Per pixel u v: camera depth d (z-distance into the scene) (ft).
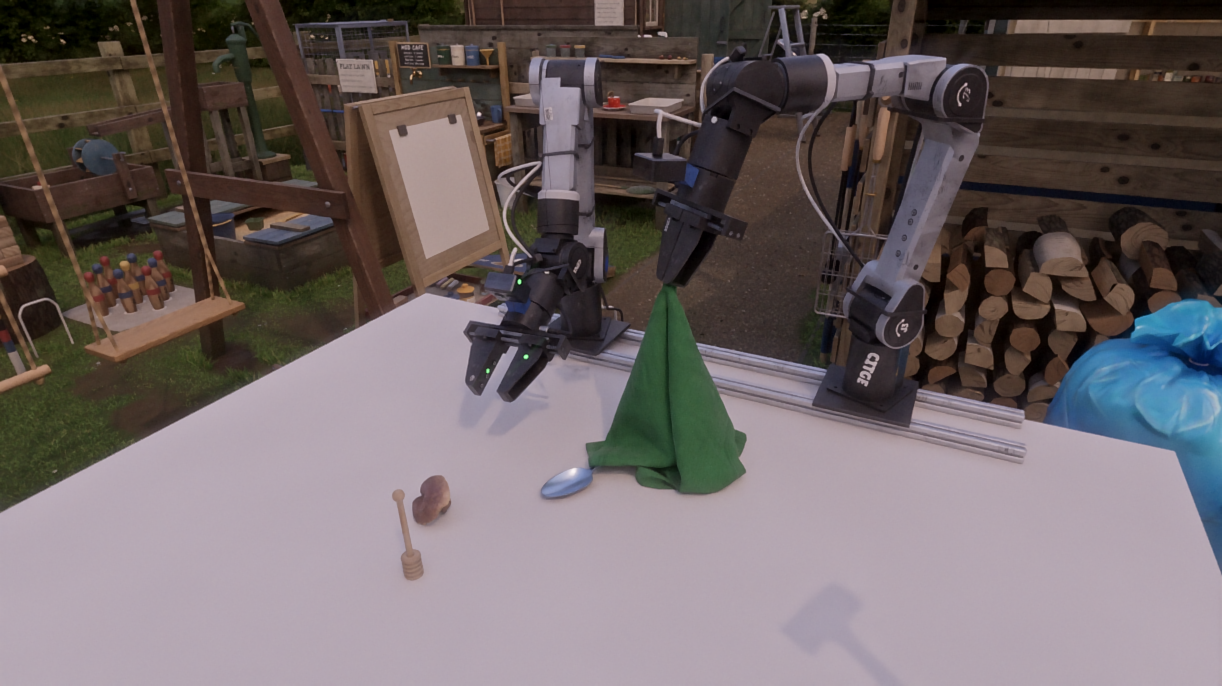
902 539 2.443
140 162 17.099
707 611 2.166
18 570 2.358
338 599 2.228
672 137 14.325
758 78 2.262
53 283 12.681
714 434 2.682
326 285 12.410
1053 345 6.229
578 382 3.482
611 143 16.422
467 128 8.792
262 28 6.807
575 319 3.679
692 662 2.000
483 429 3.109
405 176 7.857
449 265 8.543
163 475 2.830
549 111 3.006
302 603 2.215
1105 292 5.904
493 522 2.551
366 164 7.956
